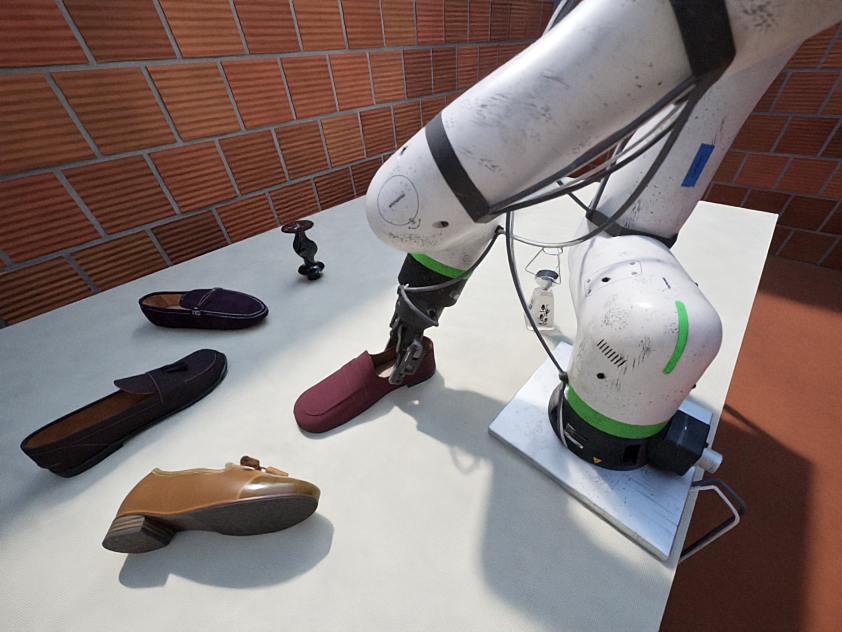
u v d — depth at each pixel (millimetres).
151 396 577
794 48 315
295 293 836
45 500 462
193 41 960
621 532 396
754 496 1082
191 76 986
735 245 907
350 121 1427
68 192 893
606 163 278
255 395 588
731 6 176
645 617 337
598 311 364
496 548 390
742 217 1040
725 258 858
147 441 526
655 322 311
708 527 1021
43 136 822
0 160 788
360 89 1407
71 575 391
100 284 1013
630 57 201
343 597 362
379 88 1474
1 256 848
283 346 684
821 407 1320
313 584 372
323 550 398
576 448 451
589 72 211
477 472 461
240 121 1128
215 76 1028
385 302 786
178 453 507
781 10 174
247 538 412
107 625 354
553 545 389
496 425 498
